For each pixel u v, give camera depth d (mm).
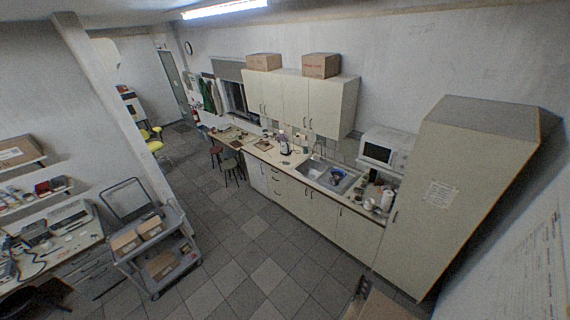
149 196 2930
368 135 1906
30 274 1850
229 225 3082
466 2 1292
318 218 2605
